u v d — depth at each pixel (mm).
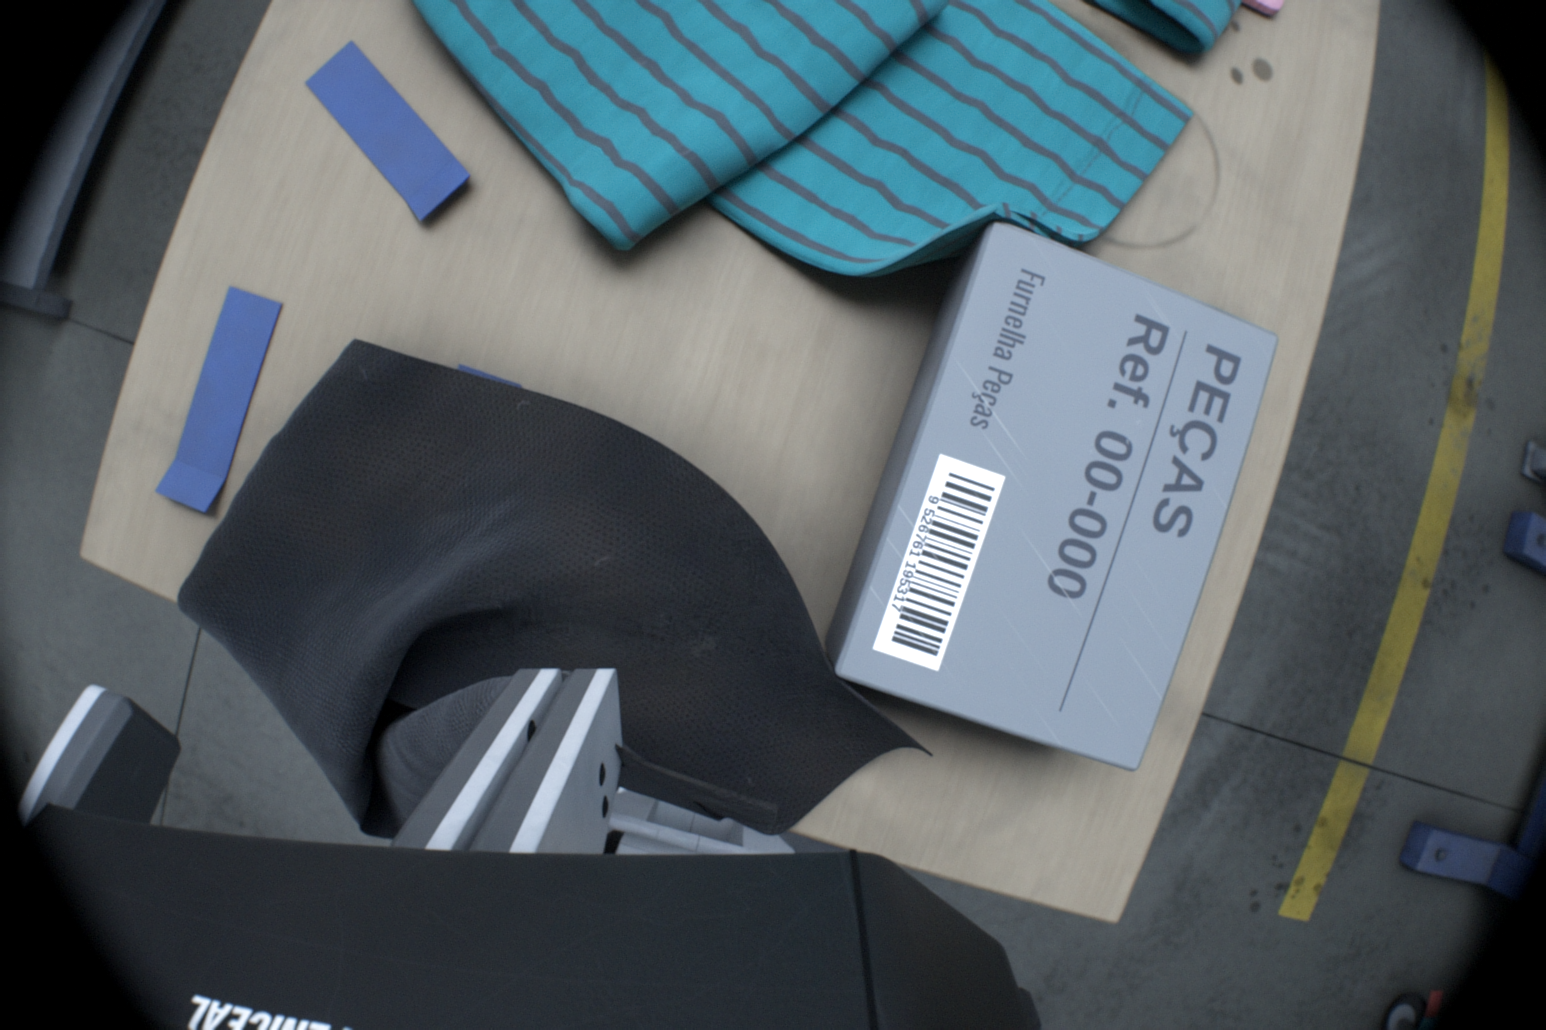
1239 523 238
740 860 65
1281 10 236
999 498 190
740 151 216
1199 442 191
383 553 224
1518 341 1147
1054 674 191
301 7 226
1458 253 1141
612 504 211
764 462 233
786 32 217
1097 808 238
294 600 225
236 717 1094
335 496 223
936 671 190
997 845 237
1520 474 1150
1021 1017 63
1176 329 190
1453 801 1156
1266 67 235
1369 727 1147
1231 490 191
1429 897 1158
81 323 1080
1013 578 190
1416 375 1141
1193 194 236
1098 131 230
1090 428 190
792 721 233
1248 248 237
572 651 230
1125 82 230
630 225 213
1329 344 1135
